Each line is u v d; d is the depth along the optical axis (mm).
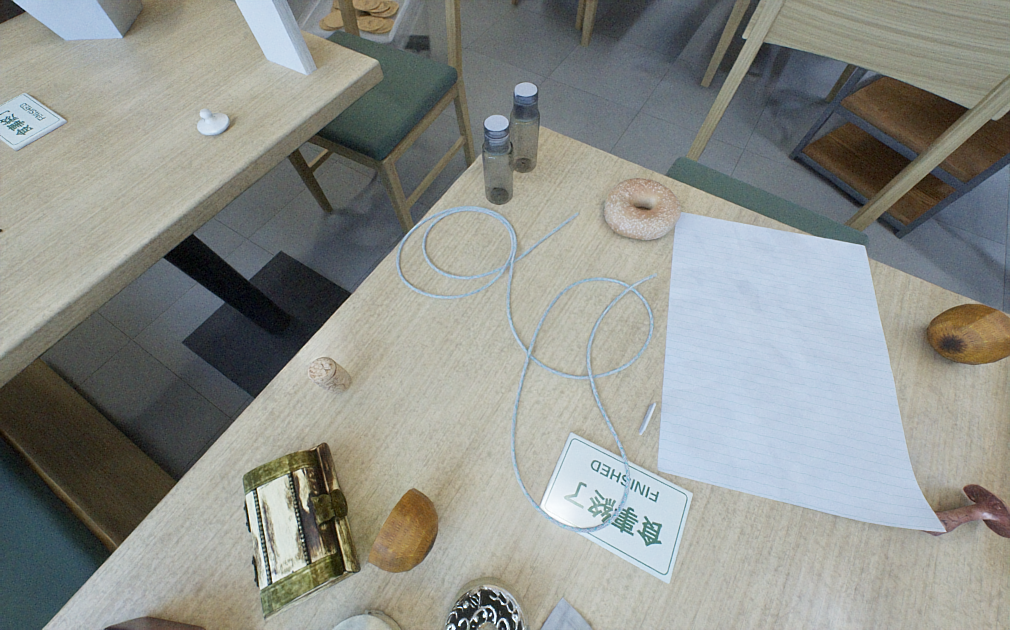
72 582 524
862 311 395
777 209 819
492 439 341
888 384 359
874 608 284
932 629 279
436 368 371
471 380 365
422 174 1477
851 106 1264
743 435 340
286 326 1167
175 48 617
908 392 357
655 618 283
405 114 968
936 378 363
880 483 321
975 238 1323
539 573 296
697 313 395
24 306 405
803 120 1603
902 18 616
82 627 282
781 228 445
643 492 316
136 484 814
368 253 1311
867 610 284
